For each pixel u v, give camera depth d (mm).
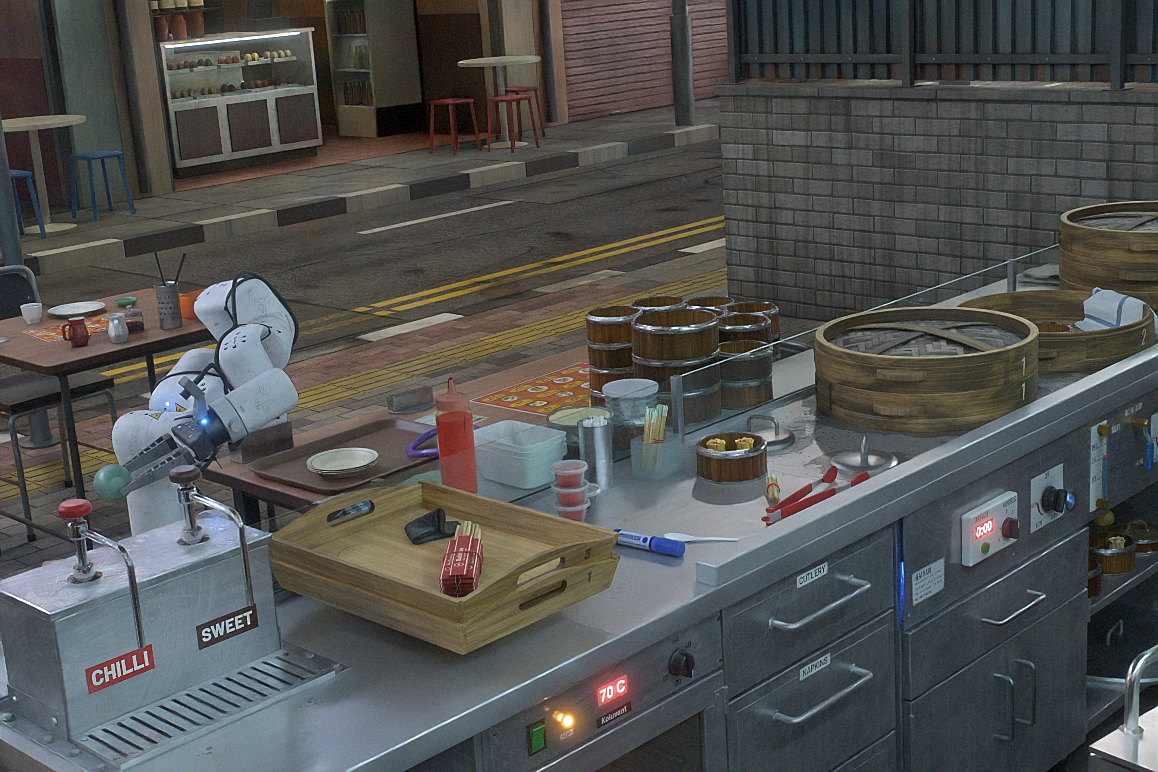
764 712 2703
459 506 2674
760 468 3015
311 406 6943
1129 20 6552
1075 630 3444
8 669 2250
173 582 2245
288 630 2482
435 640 2299
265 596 2360
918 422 3226
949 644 3076
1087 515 3431
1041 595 3238
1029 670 3321
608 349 3689
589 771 2401
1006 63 6951
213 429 2648
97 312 5380
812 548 2706
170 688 2265
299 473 3486
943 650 3063
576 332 7943
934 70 7218
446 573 2343
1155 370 3543
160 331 5039
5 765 2203
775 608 2685
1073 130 6709
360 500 2652
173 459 2589
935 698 3066
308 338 8162
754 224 7979
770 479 2950
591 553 2413
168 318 5050
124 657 2205
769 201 7883
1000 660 3227
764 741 2714
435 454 3462
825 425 3315
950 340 3341
